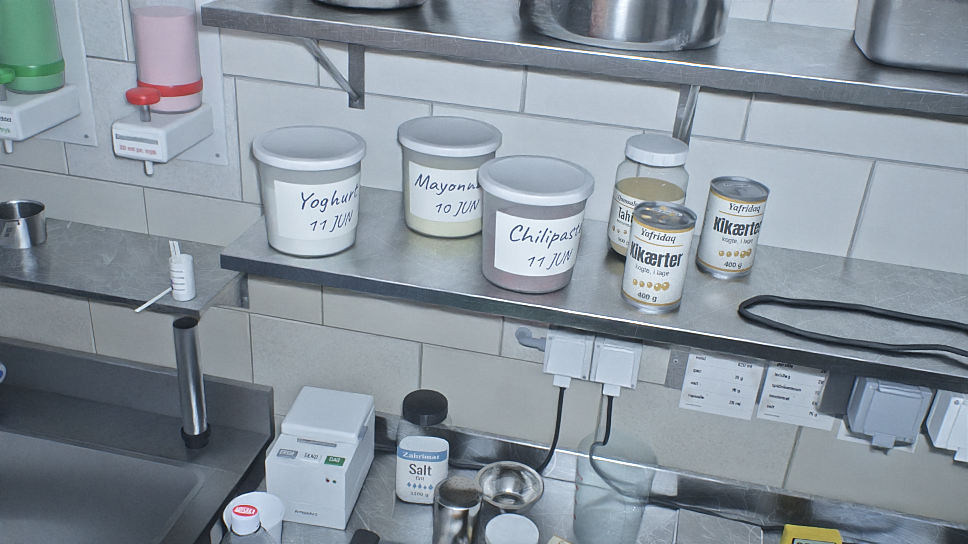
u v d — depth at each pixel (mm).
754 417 1357
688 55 907
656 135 1148
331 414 1362
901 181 1159
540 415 1440
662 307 1042
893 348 991
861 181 1170
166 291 1281
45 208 1474
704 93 1164
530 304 1035
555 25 924
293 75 1277
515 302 1038
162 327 1531
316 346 1478
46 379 1600
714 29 934
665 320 1022
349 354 1470
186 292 1258
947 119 1114
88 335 1574
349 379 1493
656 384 1373
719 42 974
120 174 1414
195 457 1478
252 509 1038
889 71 901
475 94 1231
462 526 1258
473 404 1460
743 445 1383
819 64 909
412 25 946
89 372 1571
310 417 1351
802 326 1032
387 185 1321
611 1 886
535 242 1021
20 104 1244
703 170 1208
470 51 920
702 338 1006
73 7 1296
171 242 1222
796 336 1010
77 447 1486
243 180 1370
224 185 1381
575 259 1081
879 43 909
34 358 1584
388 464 1464
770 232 1226
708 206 1130
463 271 1098
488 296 1045
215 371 1548
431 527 1342
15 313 1588
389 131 1283
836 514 1372
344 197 1086
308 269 1080
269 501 1258
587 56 897
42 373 1596
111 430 1527
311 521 1326
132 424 1545
